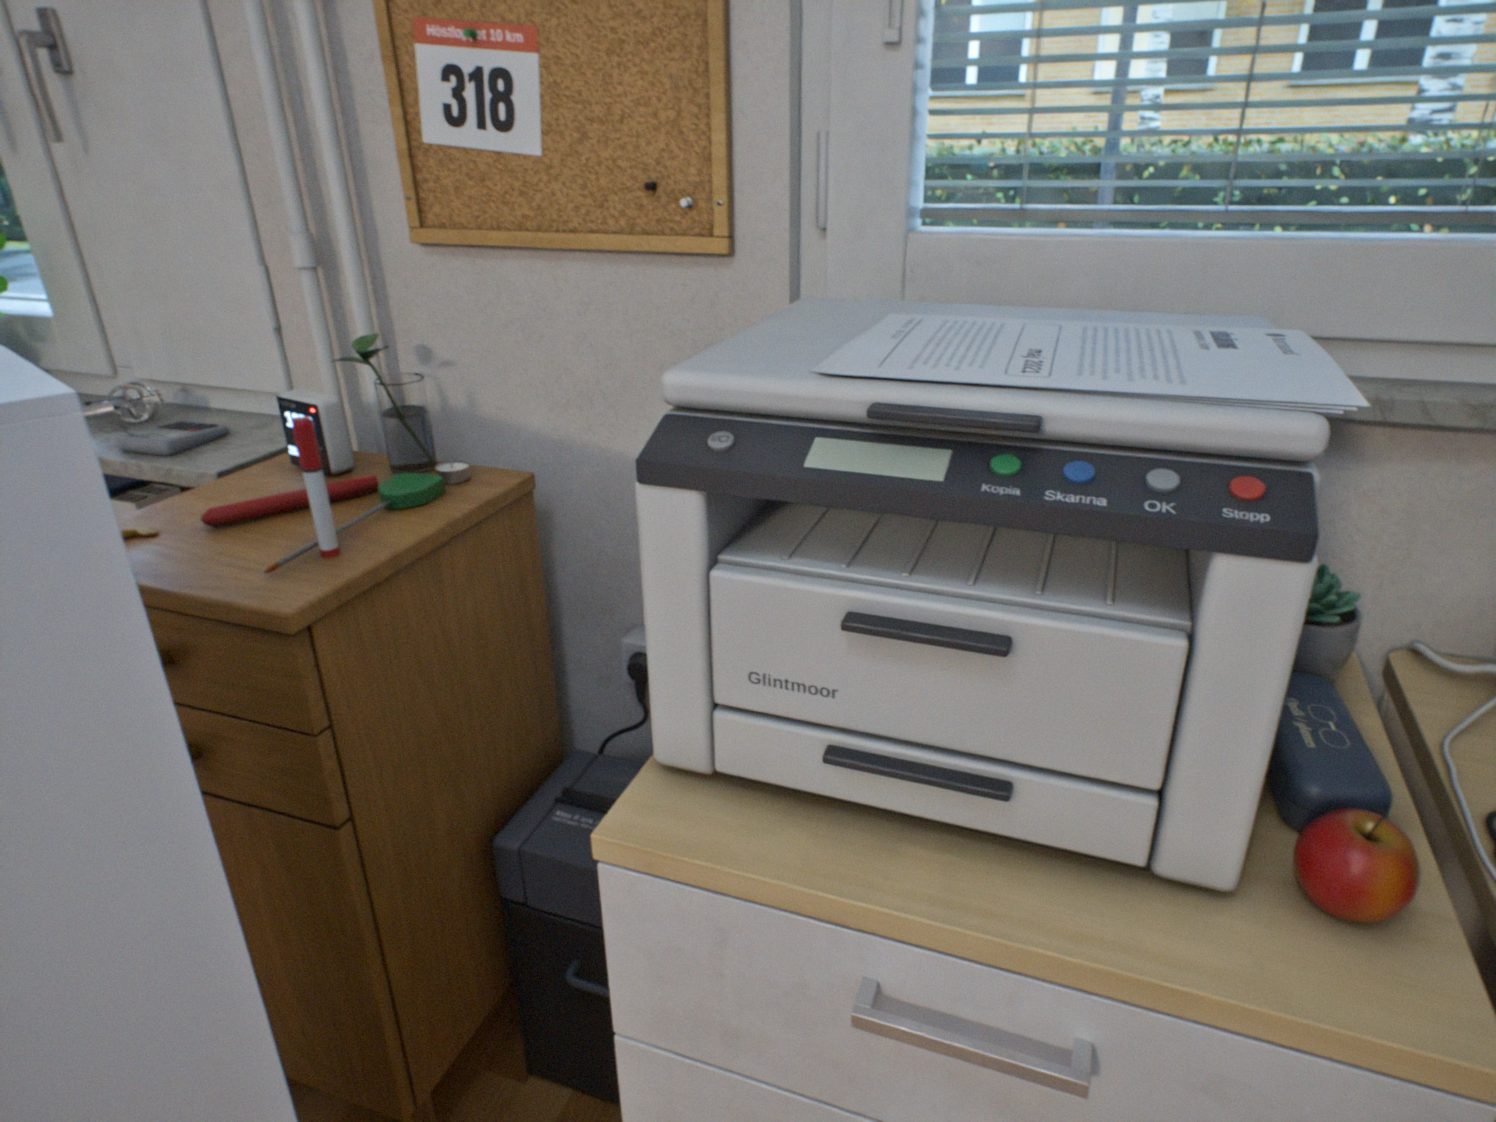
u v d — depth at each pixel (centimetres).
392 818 99.9
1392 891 54.7
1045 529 53.3
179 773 57.0
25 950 53.9
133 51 120.6
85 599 51.0
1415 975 54.1
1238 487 51.2
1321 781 63.2
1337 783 63.0
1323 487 90.9
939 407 57.3
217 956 62.1
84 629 51.4
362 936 98.5
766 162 97.1
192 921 60.2
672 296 106.3
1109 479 53.5
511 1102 128.4
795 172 98.4
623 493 118.7
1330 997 52.8
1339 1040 51.2
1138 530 51.6
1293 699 71.9
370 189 114.4
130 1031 59.4
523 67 100.8
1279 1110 54.5
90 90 125.2
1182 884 60.4
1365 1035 50.7
